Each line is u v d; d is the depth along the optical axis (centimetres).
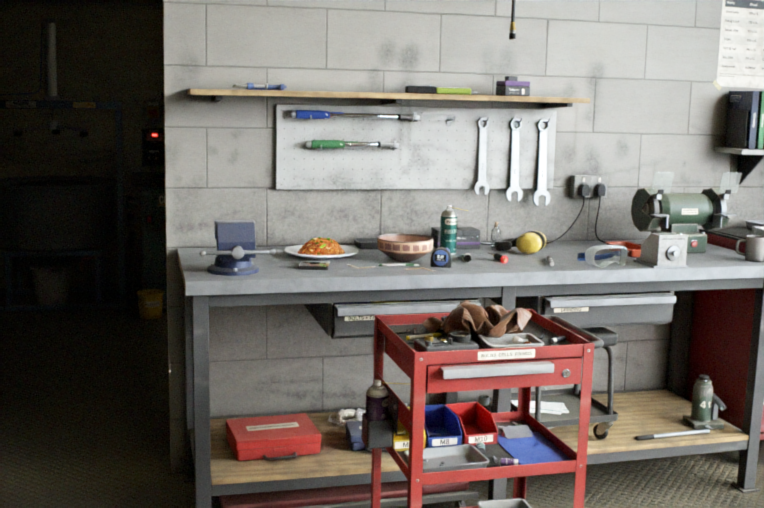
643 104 388.2
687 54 389.4
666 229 366.3
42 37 671.6
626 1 378.6
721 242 387.2
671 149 394.9
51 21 623.9
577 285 325.3
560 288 323.9
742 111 385.2
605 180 385.0
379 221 368.1
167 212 347.1
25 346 541.3
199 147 346.1
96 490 346.8
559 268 324.1
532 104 375.9
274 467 315.6
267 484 309.1
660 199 360.6
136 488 349.8
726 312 384.7
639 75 385.5
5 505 331.3
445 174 369.6
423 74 362.6
